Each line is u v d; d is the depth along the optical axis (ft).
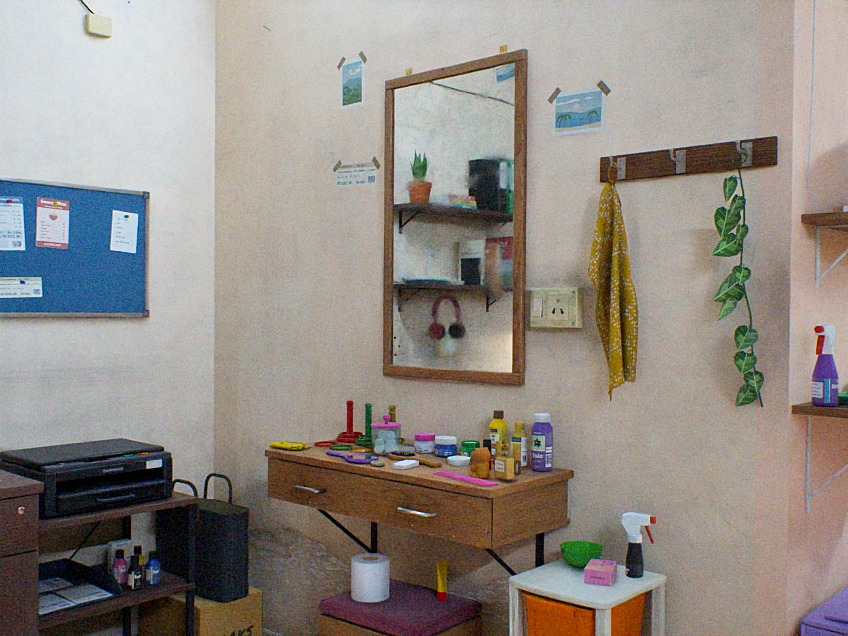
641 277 6.849
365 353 8.891
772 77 6.169
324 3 9.268
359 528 8.964
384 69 8.688
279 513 9.816
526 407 7.580
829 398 6.021
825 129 6.551
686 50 6.592
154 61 9.984
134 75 9.807
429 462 7.365
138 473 9.083
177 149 10.217
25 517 7.154
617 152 6.982
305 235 9.493
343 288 9.101
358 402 8.963
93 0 9.445
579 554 6.704
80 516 8.050
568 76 7.279
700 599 6.545
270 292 9.898
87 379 9.461
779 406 6.151
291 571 9.680
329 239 9.239
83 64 9.375
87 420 9.468
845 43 6.848
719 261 6.432
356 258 8.969
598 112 7.090
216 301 10.584
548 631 6.329
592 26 7.125
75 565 9.039
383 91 8.699
